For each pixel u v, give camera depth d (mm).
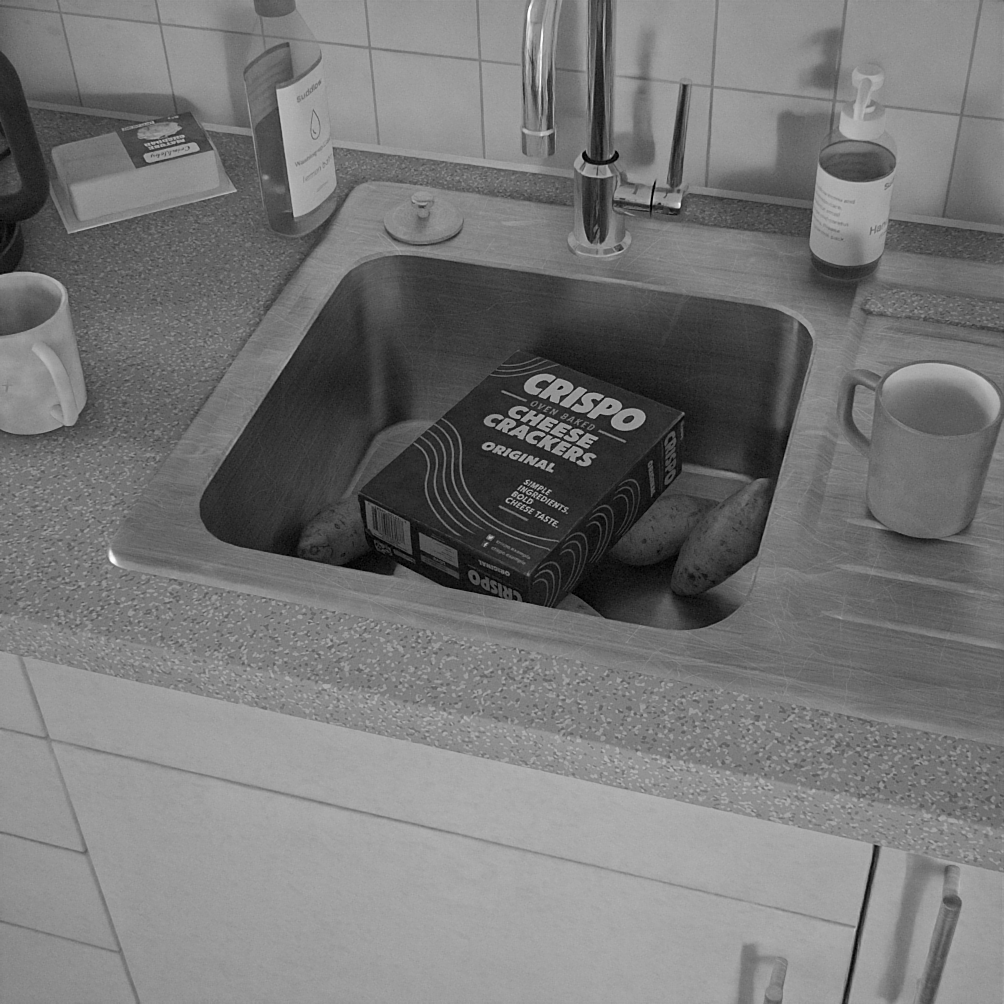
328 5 1388
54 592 1063
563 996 1233
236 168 1456
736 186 1387
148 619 1042
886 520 1079
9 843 1332
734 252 1327
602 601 1277
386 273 1355
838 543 1079
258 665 1010
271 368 1231
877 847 1038
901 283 1287
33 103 1551
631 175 1294
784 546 1070
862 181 1222
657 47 1324
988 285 1281
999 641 1006
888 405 1077
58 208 1413
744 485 1373
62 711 1178
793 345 1276
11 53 1521
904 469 1039
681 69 1330
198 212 1403
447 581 1218
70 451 1170
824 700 969
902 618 1027
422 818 1132
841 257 1271
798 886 1056
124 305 1303
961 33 1242
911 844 930
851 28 1265
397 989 1301
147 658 1032
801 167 1357
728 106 1340
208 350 1255
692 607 1269
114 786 1225
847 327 1246
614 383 1363
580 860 1109
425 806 1121
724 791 949
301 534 1282
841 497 1113
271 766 1145
